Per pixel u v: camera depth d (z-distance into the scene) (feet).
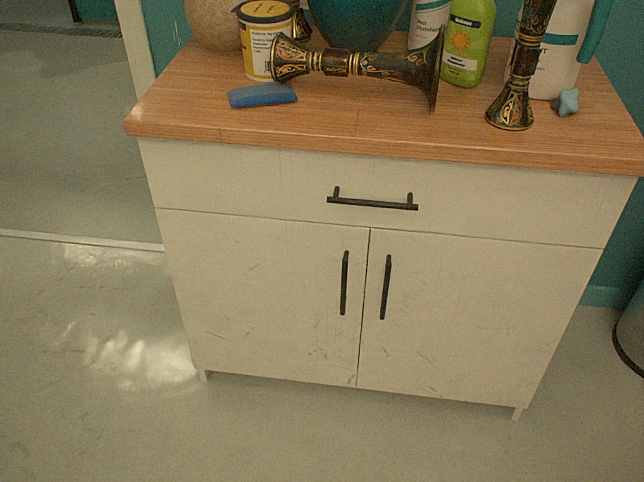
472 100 3.140
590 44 2.736
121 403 4.646
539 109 3.065
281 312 3.930
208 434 4.440
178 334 5.210
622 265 5.159
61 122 8.225
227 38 3.396
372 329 3.920
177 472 4.201
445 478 4.186
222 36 3.380
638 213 4.754
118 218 6.519
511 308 3.590
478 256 3.330
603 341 5.198
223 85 3.253
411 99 3.142
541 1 2.494
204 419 4.541
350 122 2.934
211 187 3.252
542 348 3.810
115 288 5.655
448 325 3.783
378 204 3.001
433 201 3.103
